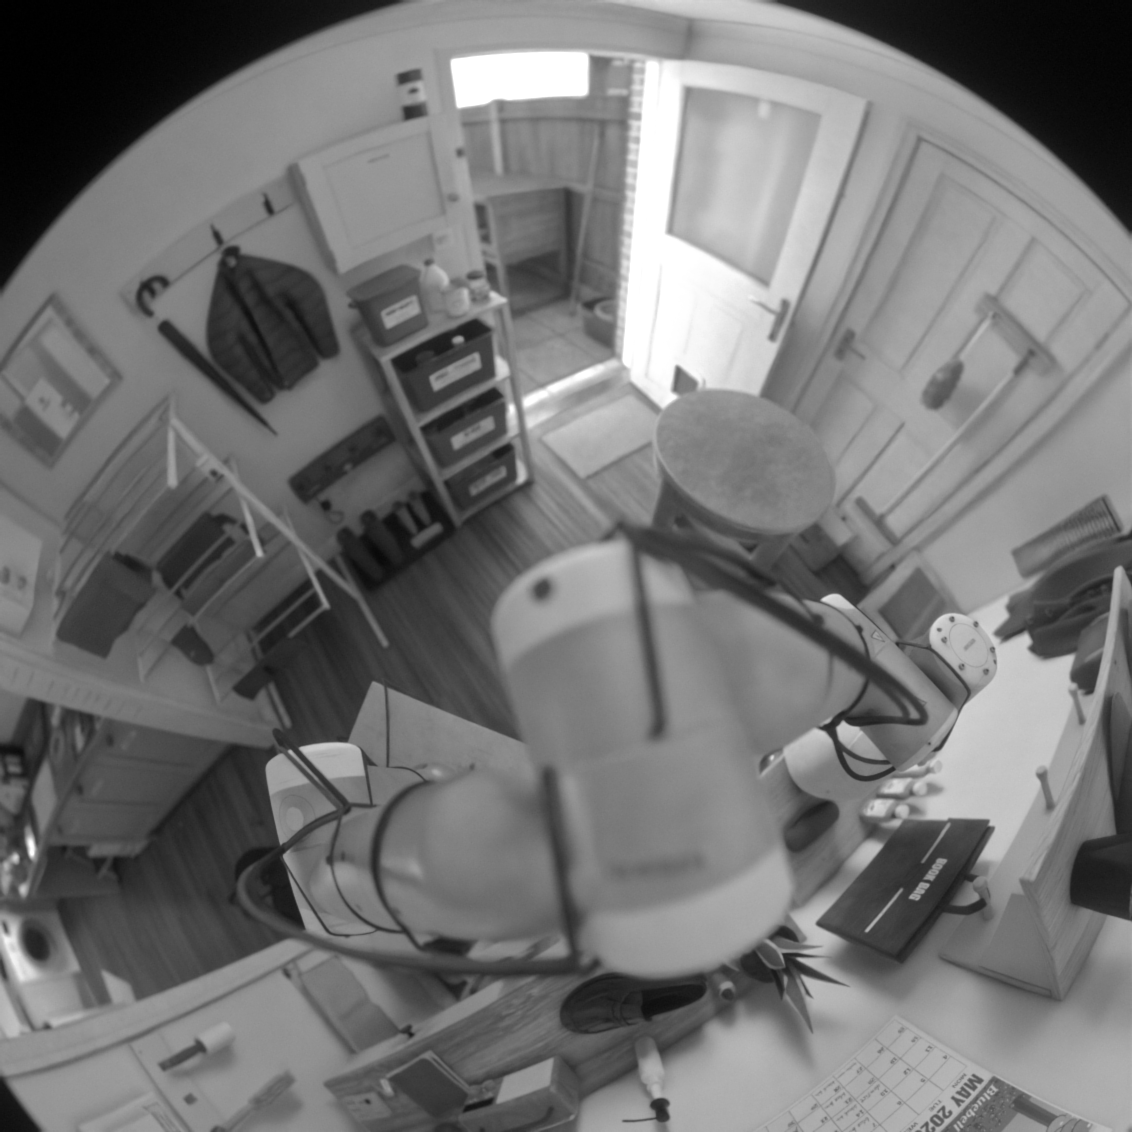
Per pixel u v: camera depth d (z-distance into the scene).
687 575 1.963
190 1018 0.475
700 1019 0.686
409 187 0.593
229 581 0.957
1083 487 0.644
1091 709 0.256
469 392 1.361
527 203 1.586
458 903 0.187
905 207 0.483
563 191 1.579
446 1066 0.646
